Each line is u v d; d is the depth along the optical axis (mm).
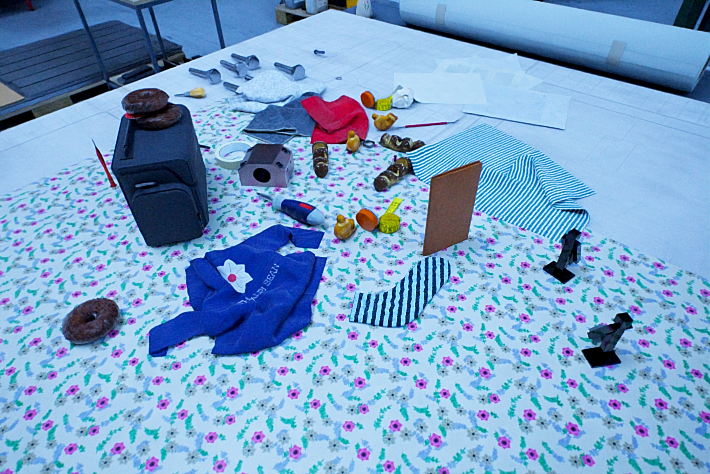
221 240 944
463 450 623
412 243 924
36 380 717
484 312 793
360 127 1256
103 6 4890
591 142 1187
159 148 865
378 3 2214
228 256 854
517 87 1427
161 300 830
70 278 876
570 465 605
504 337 754
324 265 881
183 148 871
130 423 662
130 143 886
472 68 1539
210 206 1028
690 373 698
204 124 1304
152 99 899
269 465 614
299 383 702
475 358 726
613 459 609
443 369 714
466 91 1416
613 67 1508
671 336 748
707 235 922
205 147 1192
